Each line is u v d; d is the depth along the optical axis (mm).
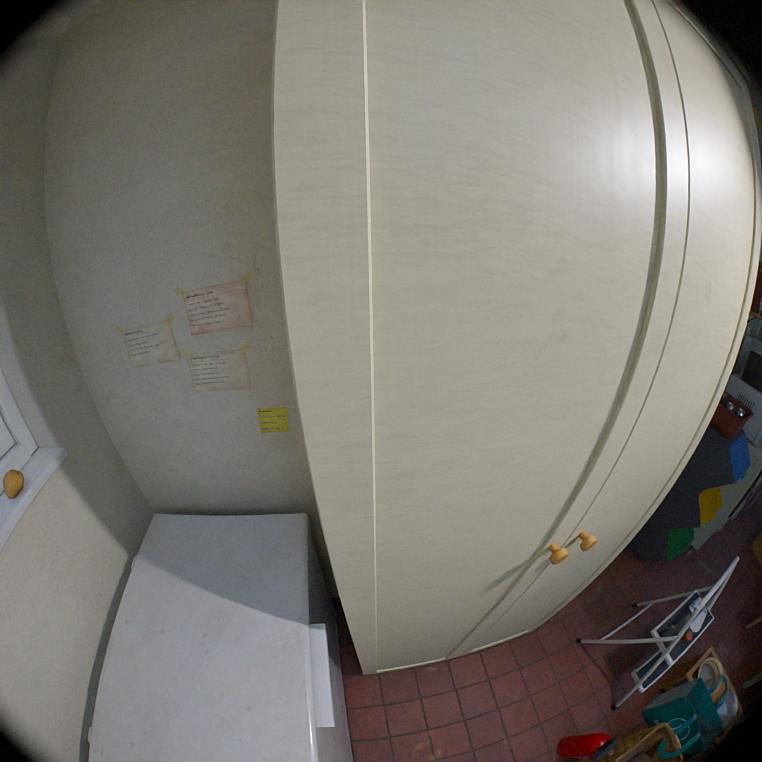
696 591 556
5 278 277
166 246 485
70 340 523
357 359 193
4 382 345
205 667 379
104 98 258
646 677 434
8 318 305
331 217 147
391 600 414
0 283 265
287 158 126
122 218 428
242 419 715
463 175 147
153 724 224
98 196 384
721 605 608
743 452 674
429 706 761
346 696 818
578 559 510
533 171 146
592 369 235
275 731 285
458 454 258
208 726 263
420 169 144
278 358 650
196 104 343
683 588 863
